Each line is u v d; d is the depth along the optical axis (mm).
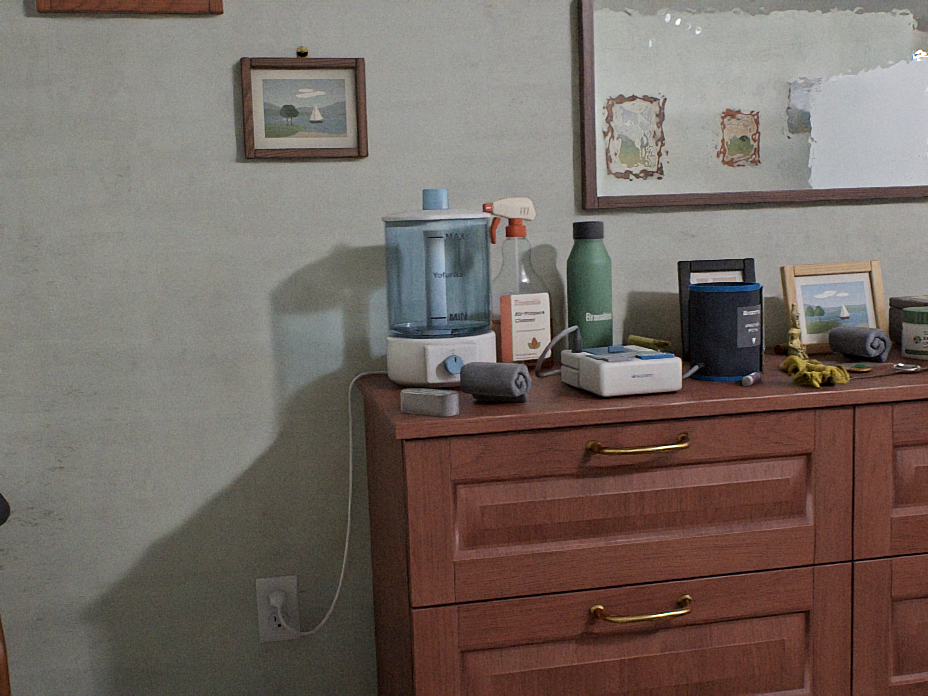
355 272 1818
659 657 1499
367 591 1887
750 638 1526
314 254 1801
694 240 1934
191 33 1721
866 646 1562
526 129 1849
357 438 1852
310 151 1762
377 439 1665
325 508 1855
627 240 1908
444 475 1404
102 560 1789
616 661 1486
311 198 1789
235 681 1859
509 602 1444
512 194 1857
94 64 1697
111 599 1800
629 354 1541
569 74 1852
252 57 1728
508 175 1852
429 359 1587
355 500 1864
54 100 1692
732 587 1508
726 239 1946
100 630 1802
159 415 1780
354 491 1862
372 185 1807
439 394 1403
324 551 1863
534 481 1439
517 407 1450
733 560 1503
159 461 1789
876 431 1525
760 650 1530
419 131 1812
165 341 1769
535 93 1844
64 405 1748
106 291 1741
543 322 1761
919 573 1566
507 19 1820
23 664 1783
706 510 1488
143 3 1681
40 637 1784
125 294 1747
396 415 1424
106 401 1761
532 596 1452
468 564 1426
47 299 1724
